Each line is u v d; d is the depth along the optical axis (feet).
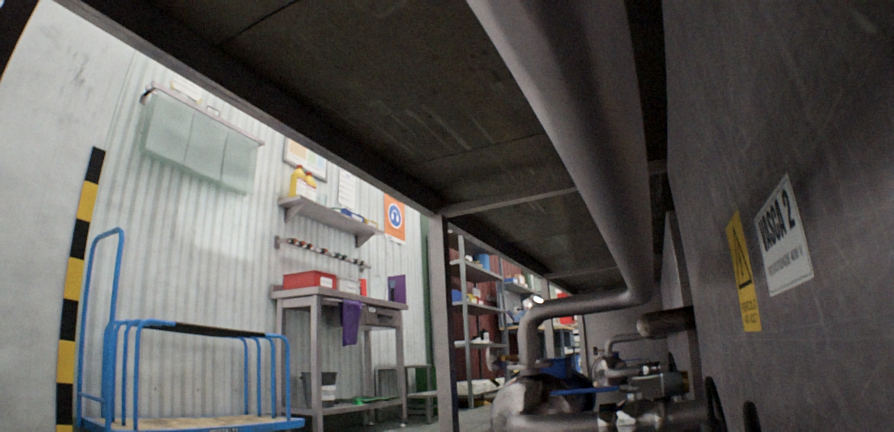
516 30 0.421
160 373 5.727
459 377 15.716
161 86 6.315
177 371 6.019
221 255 7.404
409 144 3.995
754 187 1.061
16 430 2.791
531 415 2.837
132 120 6.085
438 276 4.851
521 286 20.911
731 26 0.911
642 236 1.241
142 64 6.367
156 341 5.821
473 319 18.026
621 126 0.617
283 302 8.194
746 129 1.025
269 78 2.925
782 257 0.898
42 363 3.279
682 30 1.494
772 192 0.910
